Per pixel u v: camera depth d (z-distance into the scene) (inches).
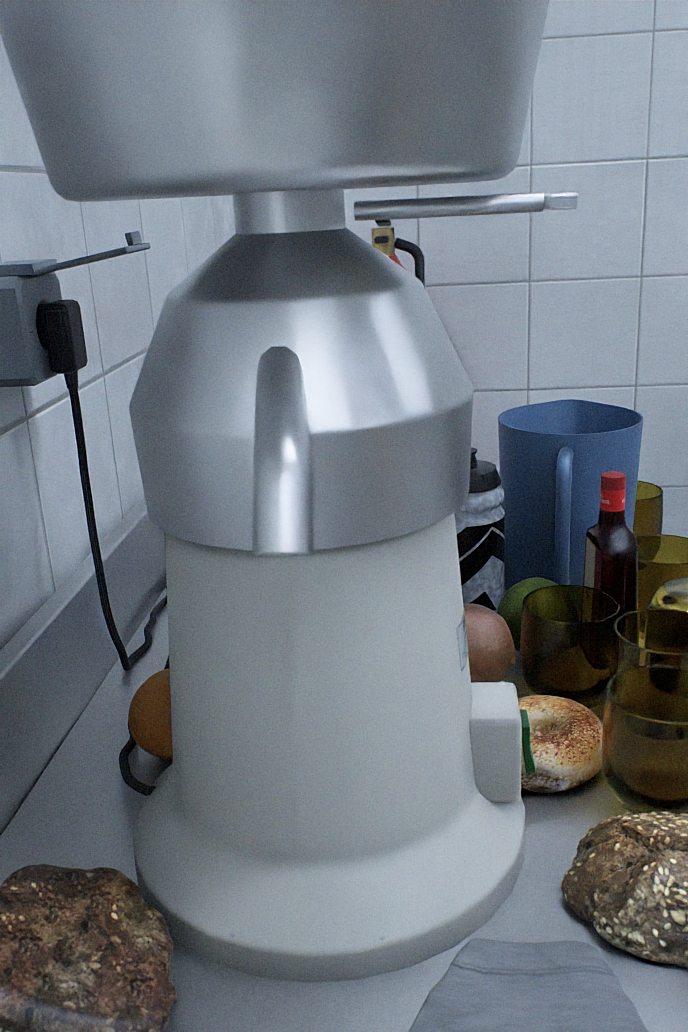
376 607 19.39
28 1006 17.63
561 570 33.85
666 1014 18.89
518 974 19.76
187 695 21.12
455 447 19.46
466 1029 18.49
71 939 19.43
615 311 67.46
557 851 23.67
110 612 31.66
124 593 36.01
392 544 19.28
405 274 19.54
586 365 68.88
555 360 68.95
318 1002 19.60
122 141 15.44
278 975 20.19
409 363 18.41
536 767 25.56
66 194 17.57
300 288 17.92
